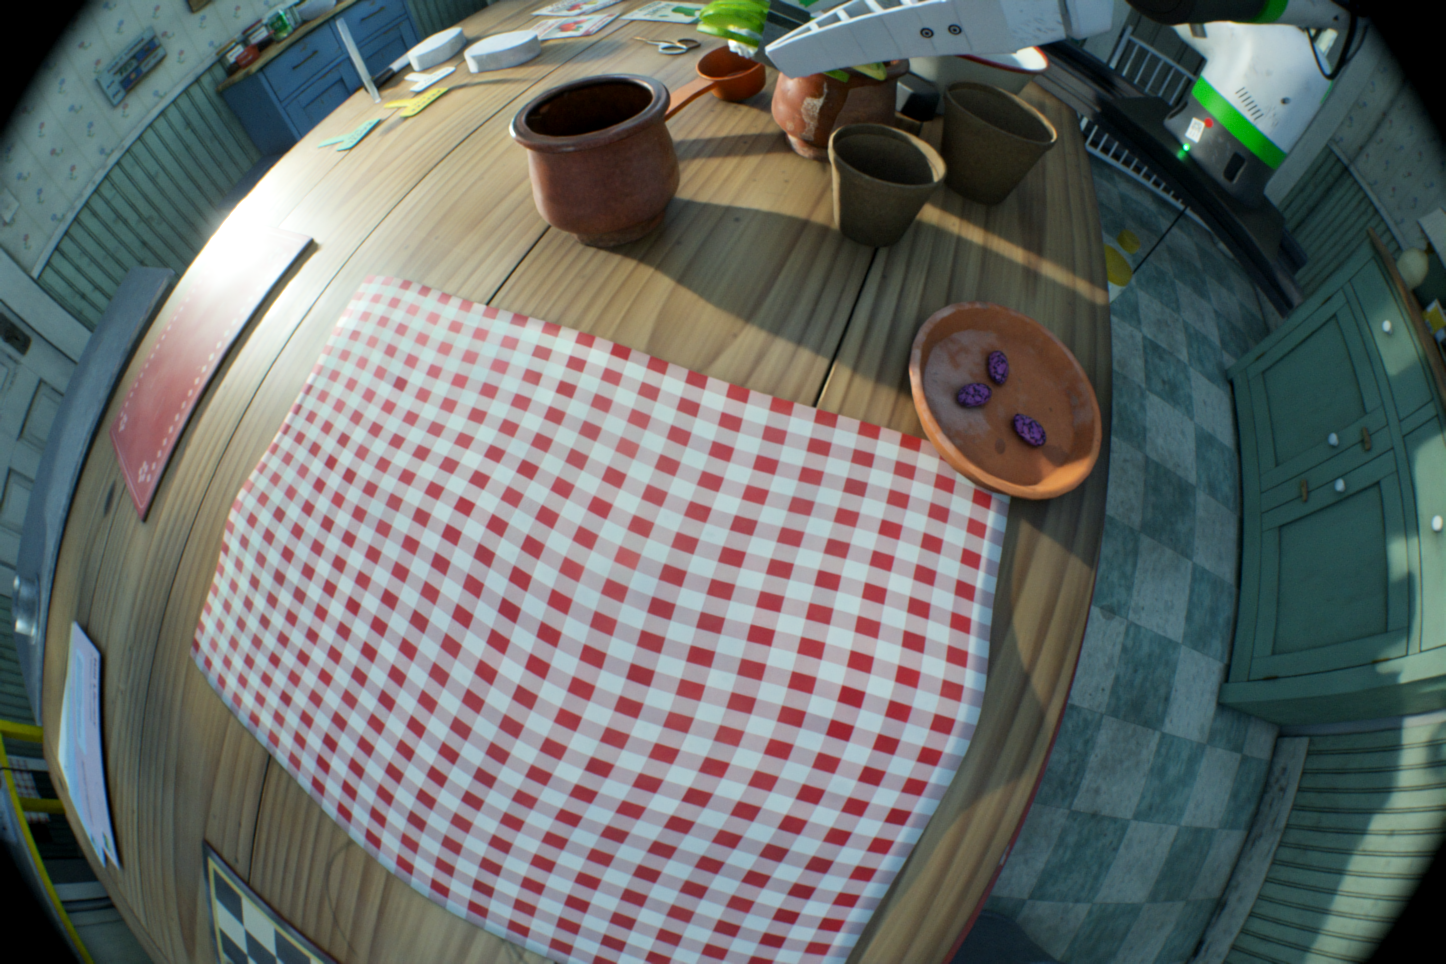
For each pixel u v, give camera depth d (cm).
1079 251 28.5
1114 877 69.2
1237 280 131.6
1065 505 22.3
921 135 32.4
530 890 16.7
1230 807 69.4
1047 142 22.4
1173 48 120.4
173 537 22.0
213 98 69.2
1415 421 28.9
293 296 28.4
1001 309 23.9
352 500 22.6
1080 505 22.3
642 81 21.5
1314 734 58.7
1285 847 46.7
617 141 20.0
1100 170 147.0
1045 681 19.6
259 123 87.3
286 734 18.3
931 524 22.0
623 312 26.1
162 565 21.3
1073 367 22.9
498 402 24.2
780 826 17.7
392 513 22.2
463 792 18.1
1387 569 35.4
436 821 17.6
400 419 24.1
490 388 24.5
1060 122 35.7
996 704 19.4
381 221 30.5
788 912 16.4
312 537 22.0
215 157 86.2
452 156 32.6
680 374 24.5
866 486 22.6
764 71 30.9
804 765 18.7
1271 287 27.9
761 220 28.3
